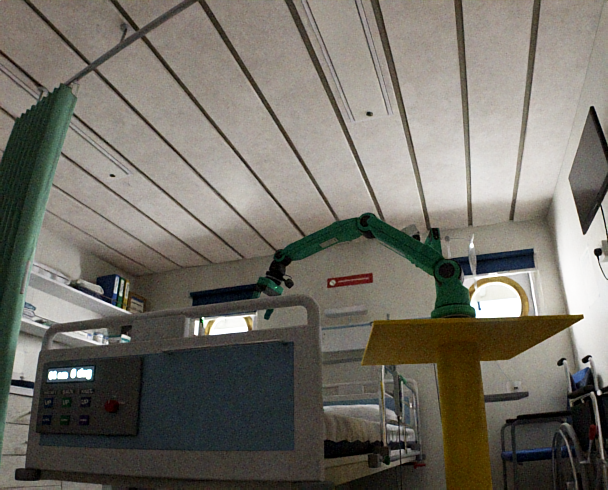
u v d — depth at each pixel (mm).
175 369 1082
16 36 1483
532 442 2743
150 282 3883
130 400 1073
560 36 1654
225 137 2251
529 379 2873
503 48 1729
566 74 1856
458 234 3316
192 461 997
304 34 1666
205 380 1052
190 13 1505
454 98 2024
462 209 3052
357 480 2933
